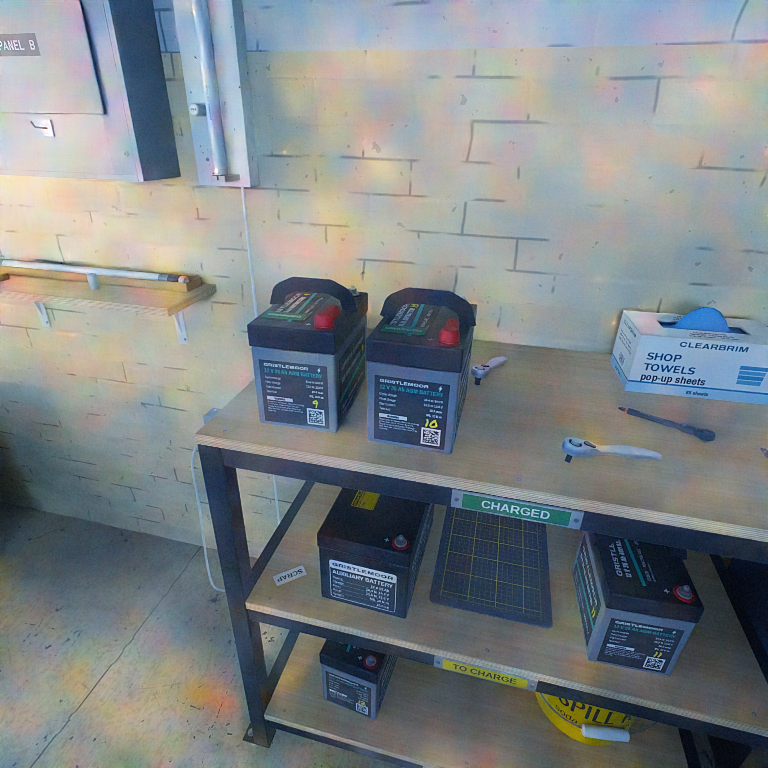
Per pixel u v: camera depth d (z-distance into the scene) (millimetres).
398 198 991
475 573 950
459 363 622
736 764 1030
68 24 869
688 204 873
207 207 1101
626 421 782
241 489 1484
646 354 840
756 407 830
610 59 809
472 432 745
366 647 865
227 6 876
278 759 1099
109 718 1169
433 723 1043
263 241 1105
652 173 865
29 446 1643
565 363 976
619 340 938
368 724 1039
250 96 970
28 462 1684
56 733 1138
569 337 1032
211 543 1636
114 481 1616
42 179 1173
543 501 629
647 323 872
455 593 908
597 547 805
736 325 871
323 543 828
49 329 1384
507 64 846
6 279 1181
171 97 1012
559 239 951
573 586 930
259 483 1453
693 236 893
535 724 1044
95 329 1342
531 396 851
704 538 600
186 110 1016
